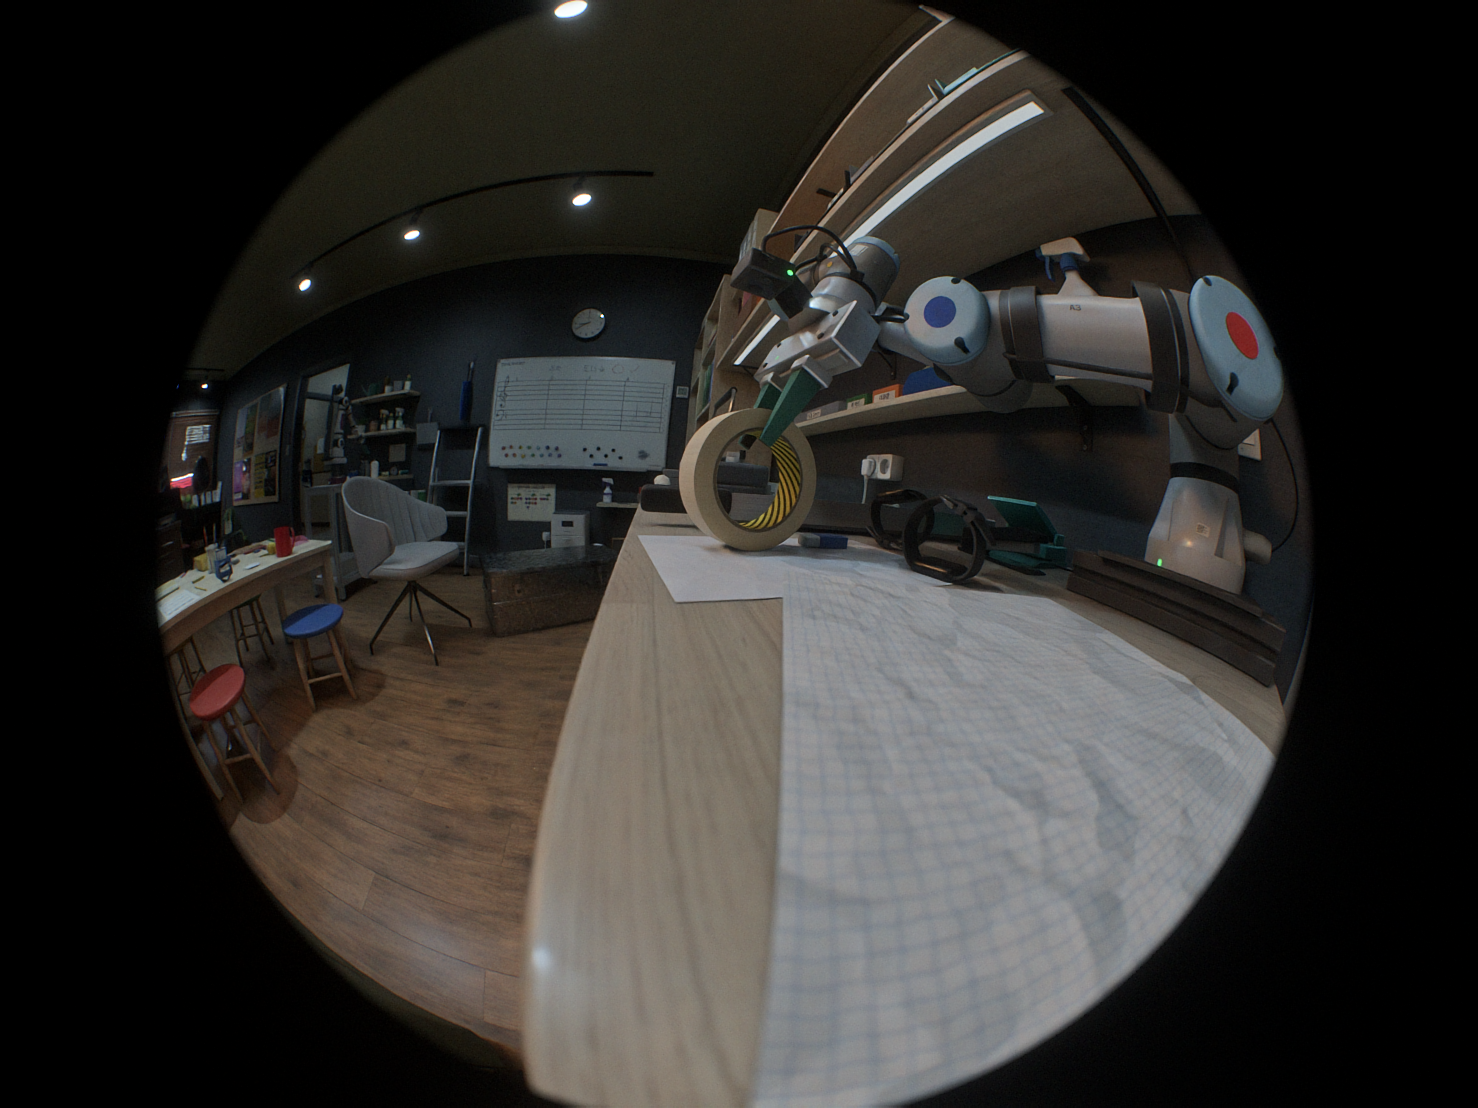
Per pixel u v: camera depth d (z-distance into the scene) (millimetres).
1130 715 61
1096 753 52
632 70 423
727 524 268
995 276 429
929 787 57
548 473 2565
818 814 53
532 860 522
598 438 2583
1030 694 86
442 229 1285
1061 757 56
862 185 332
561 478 2599
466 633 1495
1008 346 175
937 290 194
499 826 583
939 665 112
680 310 2491
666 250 2286
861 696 92
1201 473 98
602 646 112
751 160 1210
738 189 1508
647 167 1253
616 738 71
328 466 3075
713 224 1935
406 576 1036
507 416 2360
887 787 59
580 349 2393
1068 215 185
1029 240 300
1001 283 422
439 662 1191
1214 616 77
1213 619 79
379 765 567
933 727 77
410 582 1226
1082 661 105
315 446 2881
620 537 2812
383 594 1668
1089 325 116
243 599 315
